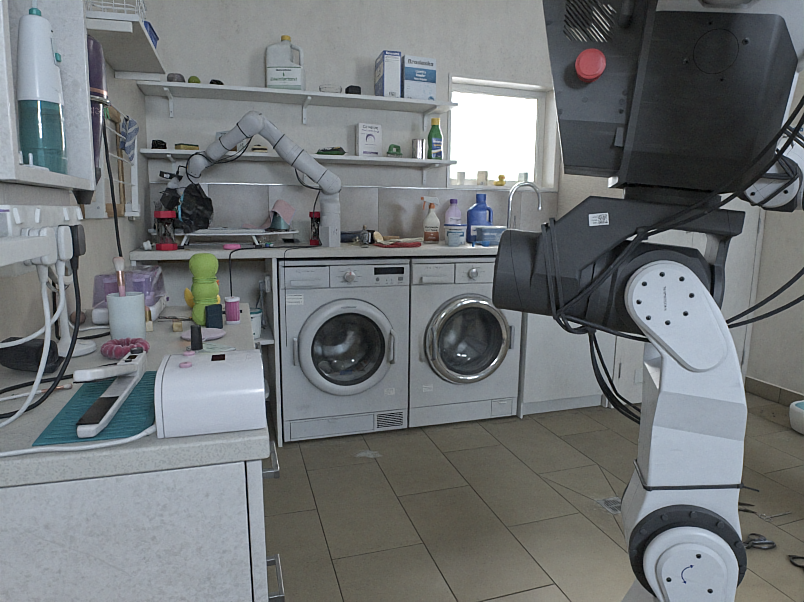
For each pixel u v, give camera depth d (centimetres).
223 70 264.4
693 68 54.2
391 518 185.5
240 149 253.5
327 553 165.6
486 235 268.9
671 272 60.7
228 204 274.9
